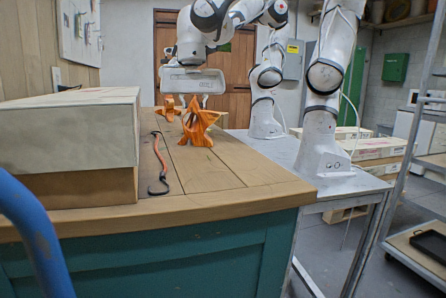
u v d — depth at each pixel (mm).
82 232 331
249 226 429
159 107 1730
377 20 3492
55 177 327
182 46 665
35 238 156
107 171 349
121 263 374
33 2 602
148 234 372
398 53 3303
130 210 358
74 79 1038
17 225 149
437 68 1006
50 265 167
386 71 3546
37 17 632
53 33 765
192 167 549
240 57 3282
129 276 391
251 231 434
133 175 363
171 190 432
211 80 703
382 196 670
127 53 2822
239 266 460
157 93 3100
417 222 1786
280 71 1070
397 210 1991
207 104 3348
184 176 496
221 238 418
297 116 3834
